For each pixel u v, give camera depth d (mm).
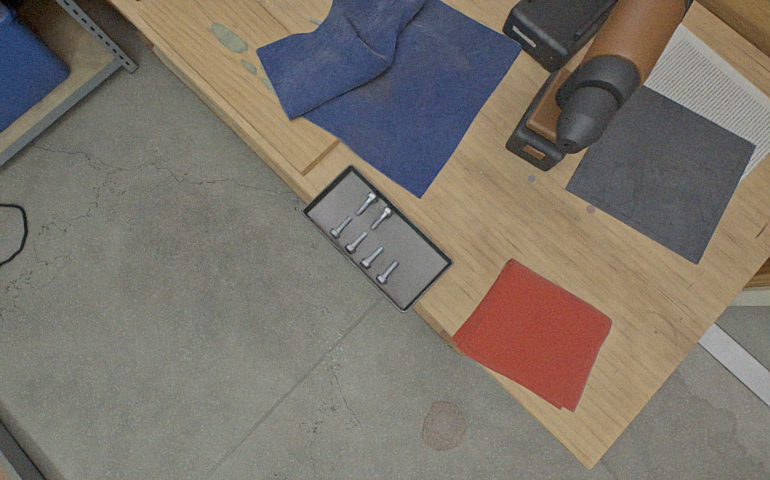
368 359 1376
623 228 533
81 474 1316
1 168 1491
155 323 1396
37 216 1460
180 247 1441
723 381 1363
